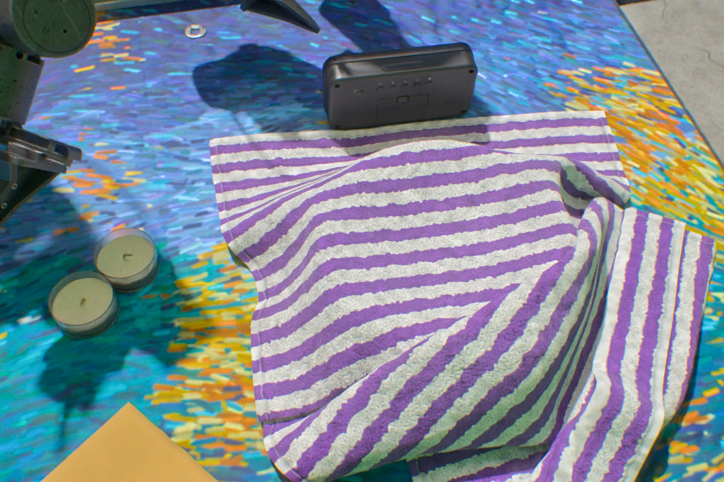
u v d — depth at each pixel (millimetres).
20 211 759
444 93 815
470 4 967
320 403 636
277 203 719
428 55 795
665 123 862
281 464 608
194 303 709
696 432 657
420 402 592
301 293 664
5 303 701
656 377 656
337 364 628
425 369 589
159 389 660
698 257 750
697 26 2107
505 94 879
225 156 804
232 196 774
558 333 613
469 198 702
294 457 605
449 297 639
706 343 706
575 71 905
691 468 638
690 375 667
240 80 875
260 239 719
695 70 2006
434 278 653
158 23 924
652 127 858
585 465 617
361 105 806
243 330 695
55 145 604
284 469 607
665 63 2017
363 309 623
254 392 647
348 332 622
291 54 902
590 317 682
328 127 839
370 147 818
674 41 2068
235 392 661
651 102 880
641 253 737
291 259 702
